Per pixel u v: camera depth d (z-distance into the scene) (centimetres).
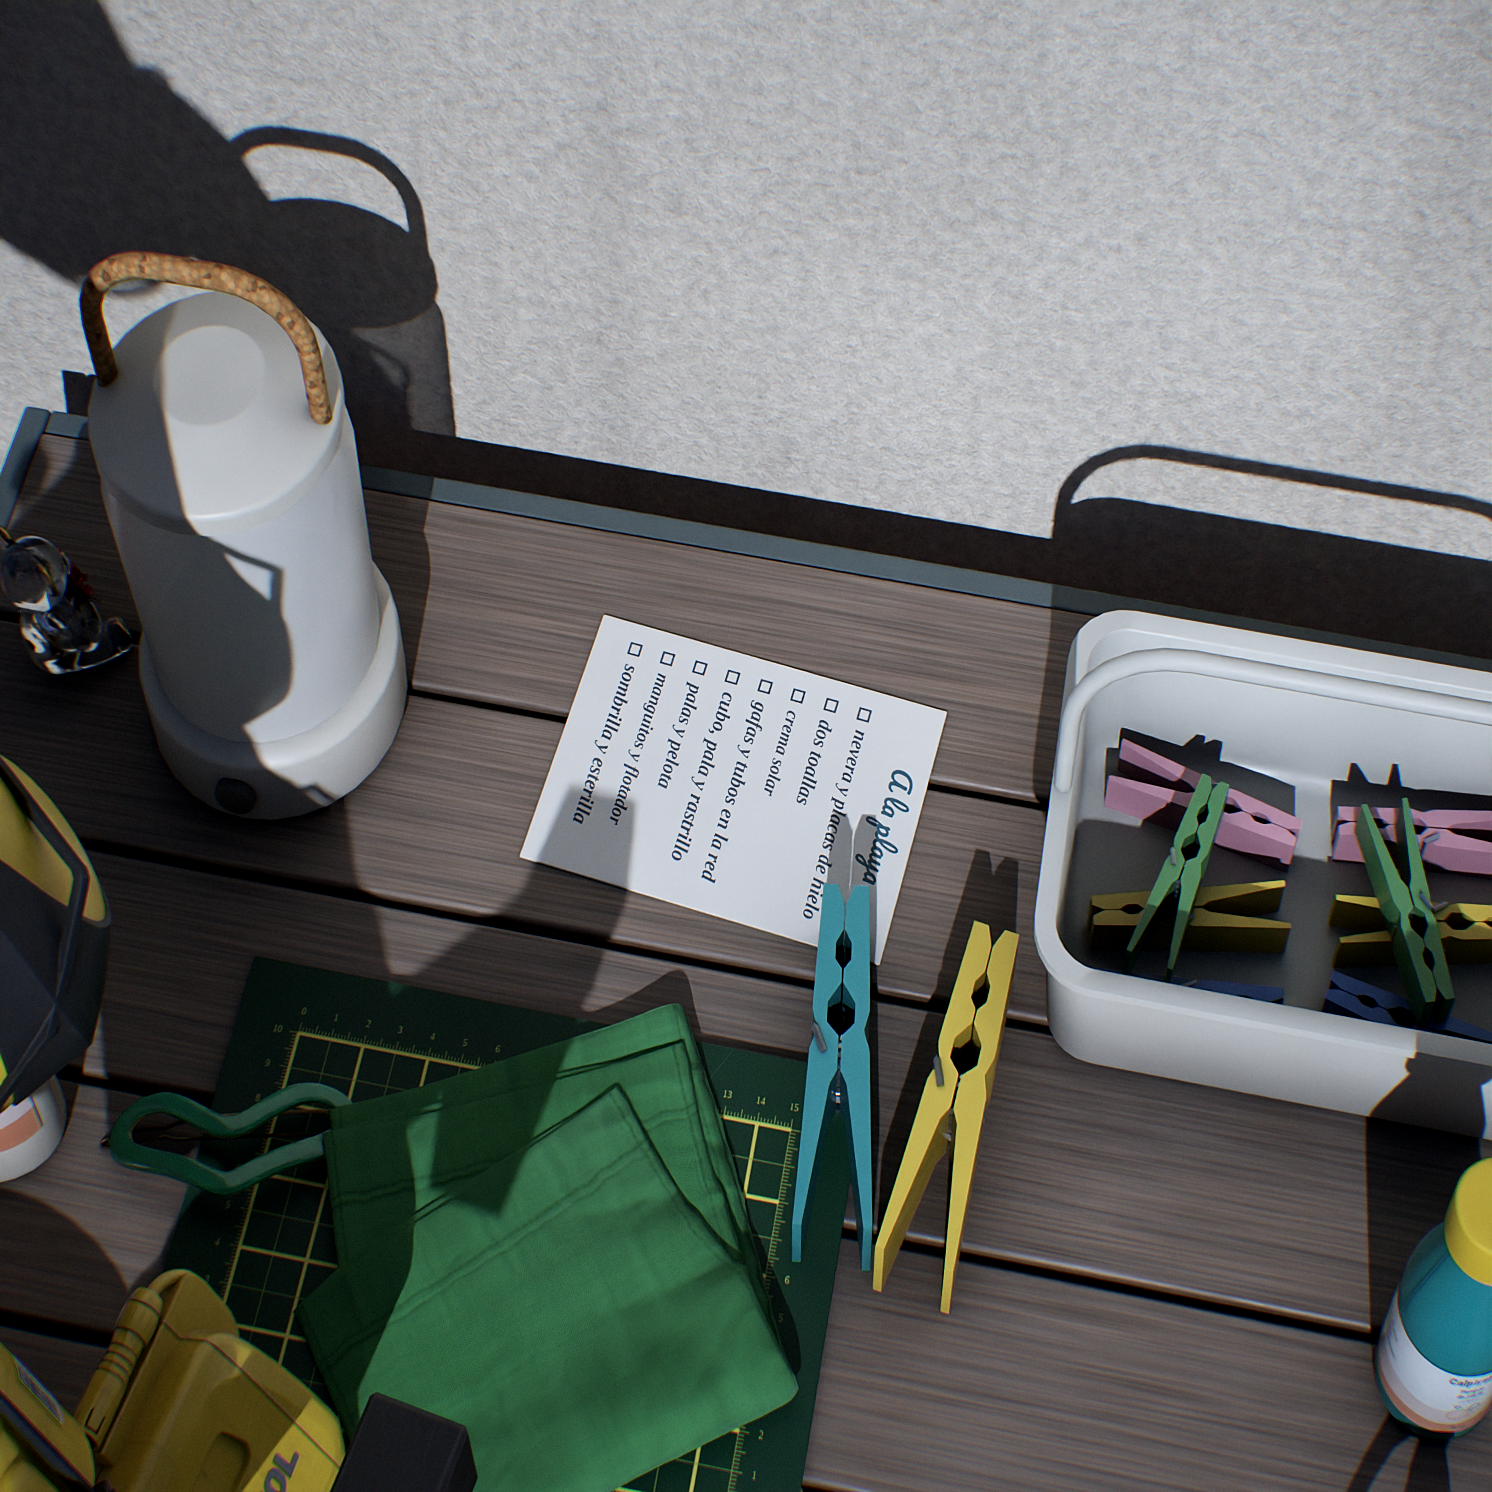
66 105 109.5
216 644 99.1
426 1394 93.8
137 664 110.5
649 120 103.9
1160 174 100.8
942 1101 97.3
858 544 119.8
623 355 113.8
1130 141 100.0
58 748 108.5
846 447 115.3
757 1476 93.3
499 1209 97.2
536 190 107.8
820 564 113.0
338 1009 102.2
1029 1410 94.8
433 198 109.3
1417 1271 89.6
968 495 116.0
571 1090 99.8
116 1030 102.2
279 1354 95.5
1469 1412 92.4
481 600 112.0
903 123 101.5
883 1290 97.0
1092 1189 98.9
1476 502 110.2
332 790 106.1
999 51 98.1
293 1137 99.6
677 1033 100.8
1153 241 103.3
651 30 100.6
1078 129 100.0
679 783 107.4
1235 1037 97.1
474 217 109.6
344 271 113.5
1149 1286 97.2
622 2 99.9
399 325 115.2
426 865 105.7
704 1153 98.5
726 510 119.9
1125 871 105.1
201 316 97.4
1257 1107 100.5
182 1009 102.6
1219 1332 96.2
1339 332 104.9
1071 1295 96.9
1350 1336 97.0
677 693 109.6
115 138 110.4
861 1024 98.8
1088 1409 94.8
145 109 108.8
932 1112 97.1
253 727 103.0
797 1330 95.9
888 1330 96.2
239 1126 98.3
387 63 104.4
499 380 116.5
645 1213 97.1
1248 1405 94.8
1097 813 106.4
